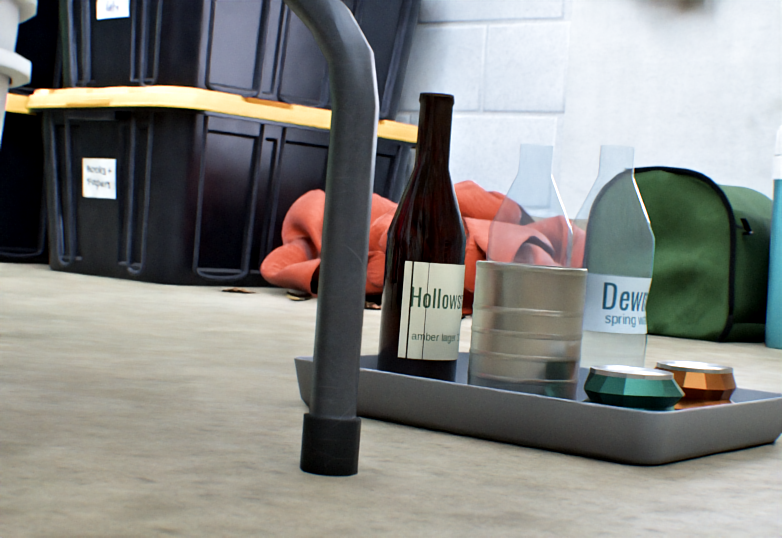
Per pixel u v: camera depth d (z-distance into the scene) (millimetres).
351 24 738
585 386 879
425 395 925
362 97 727
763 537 636
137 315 1771
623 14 2875
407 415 937
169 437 810
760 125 2669
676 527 650
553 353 912
